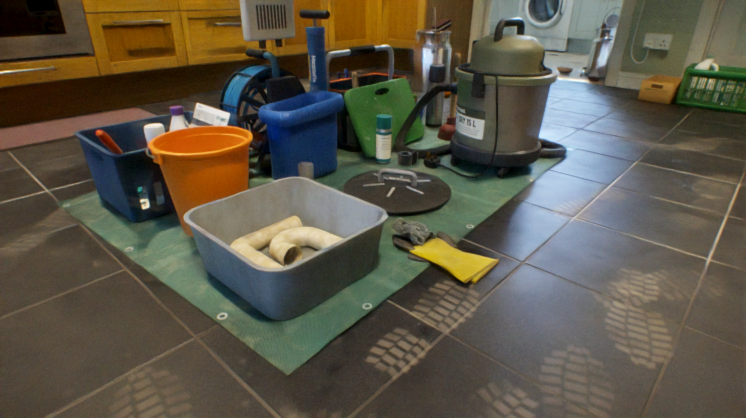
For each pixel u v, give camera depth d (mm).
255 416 608
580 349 729
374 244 888
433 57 2560
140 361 697
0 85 1829
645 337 755
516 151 1379
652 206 1234
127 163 1042
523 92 1286
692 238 1070
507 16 4961
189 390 647
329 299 844
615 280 908
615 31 3047
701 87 2323
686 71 2337
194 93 2523
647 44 2666
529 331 768
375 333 761
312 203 1064
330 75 3209
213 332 759
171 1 2223
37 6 1839
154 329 764
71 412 609
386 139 1485
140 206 1103
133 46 2165
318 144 1347
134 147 1311
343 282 859
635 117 2162
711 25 2475
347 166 1497
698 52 2544
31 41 1860
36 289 864
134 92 2278
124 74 2216
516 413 616
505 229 1105
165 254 984
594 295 862
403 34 3210
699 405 627
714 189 1348
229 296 848
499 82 1268
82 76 2040
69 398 631
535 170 1479
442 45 2554
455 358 710
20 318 786
